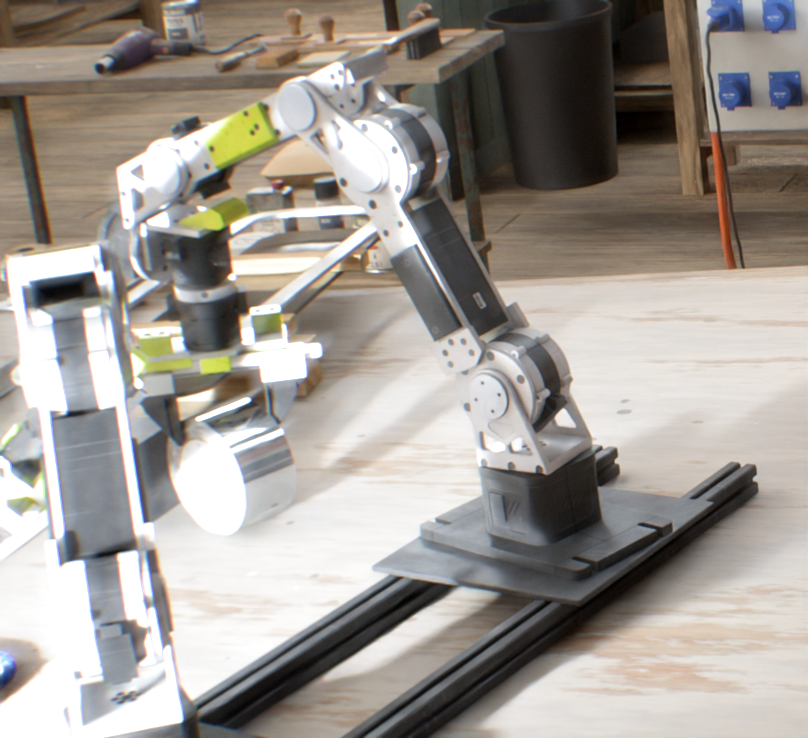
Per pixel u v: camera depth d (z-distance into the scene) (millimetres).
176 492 2439
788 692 1925
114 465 1797
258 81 5864
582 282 3158
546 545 2136
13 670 2068
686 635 2043
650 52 8785
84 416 1820
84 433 1811
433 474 2460
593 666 2001
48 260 1833
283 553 2293
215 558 2296
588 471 2159
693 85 7495
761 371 2678
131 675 1708
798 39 5577
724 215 5928
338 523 2354
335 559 2268
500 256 7146
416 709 1886
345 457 2531
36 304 1894
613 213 7505
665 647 2024
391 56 5918
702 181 7596
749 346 2768
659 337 2832
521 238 7318
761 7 5575
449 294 2111
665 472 2409
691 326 2864
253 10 11754
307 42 6151
